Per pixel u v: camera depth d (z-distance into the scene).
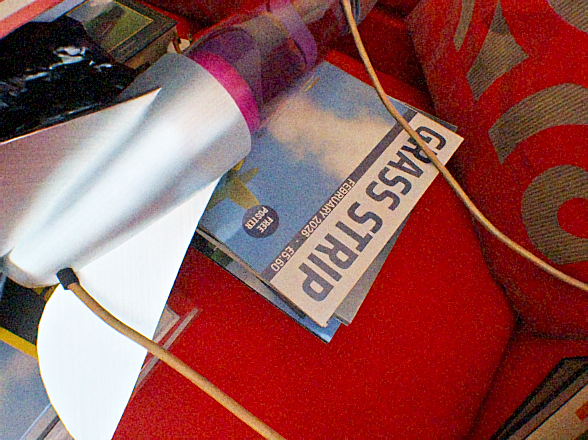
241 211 0.247
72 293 0.183
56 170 0.157
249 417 0.170
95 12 0.455
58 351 0.177
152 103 0.181
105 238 0.180
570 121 0.225
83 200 0.167
